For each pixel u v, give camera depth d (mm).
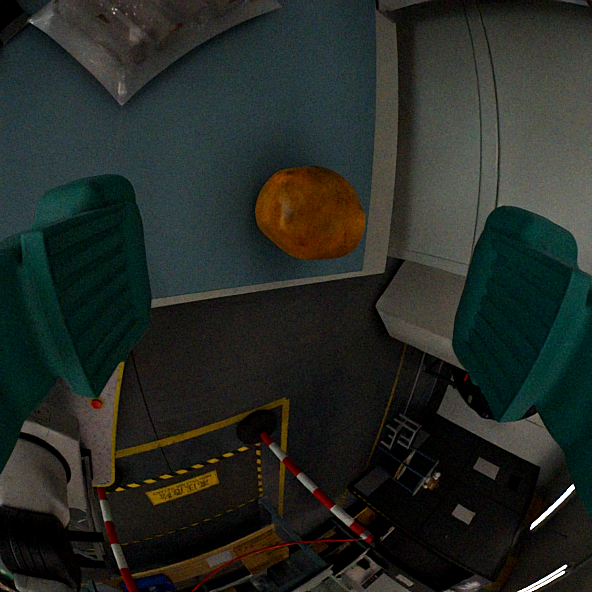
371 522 3040
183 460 1132
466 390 2222
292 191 151
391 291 1753
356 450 2459
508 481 2346
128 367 862
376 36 220
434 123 315
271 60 164
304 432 1720
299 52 174
